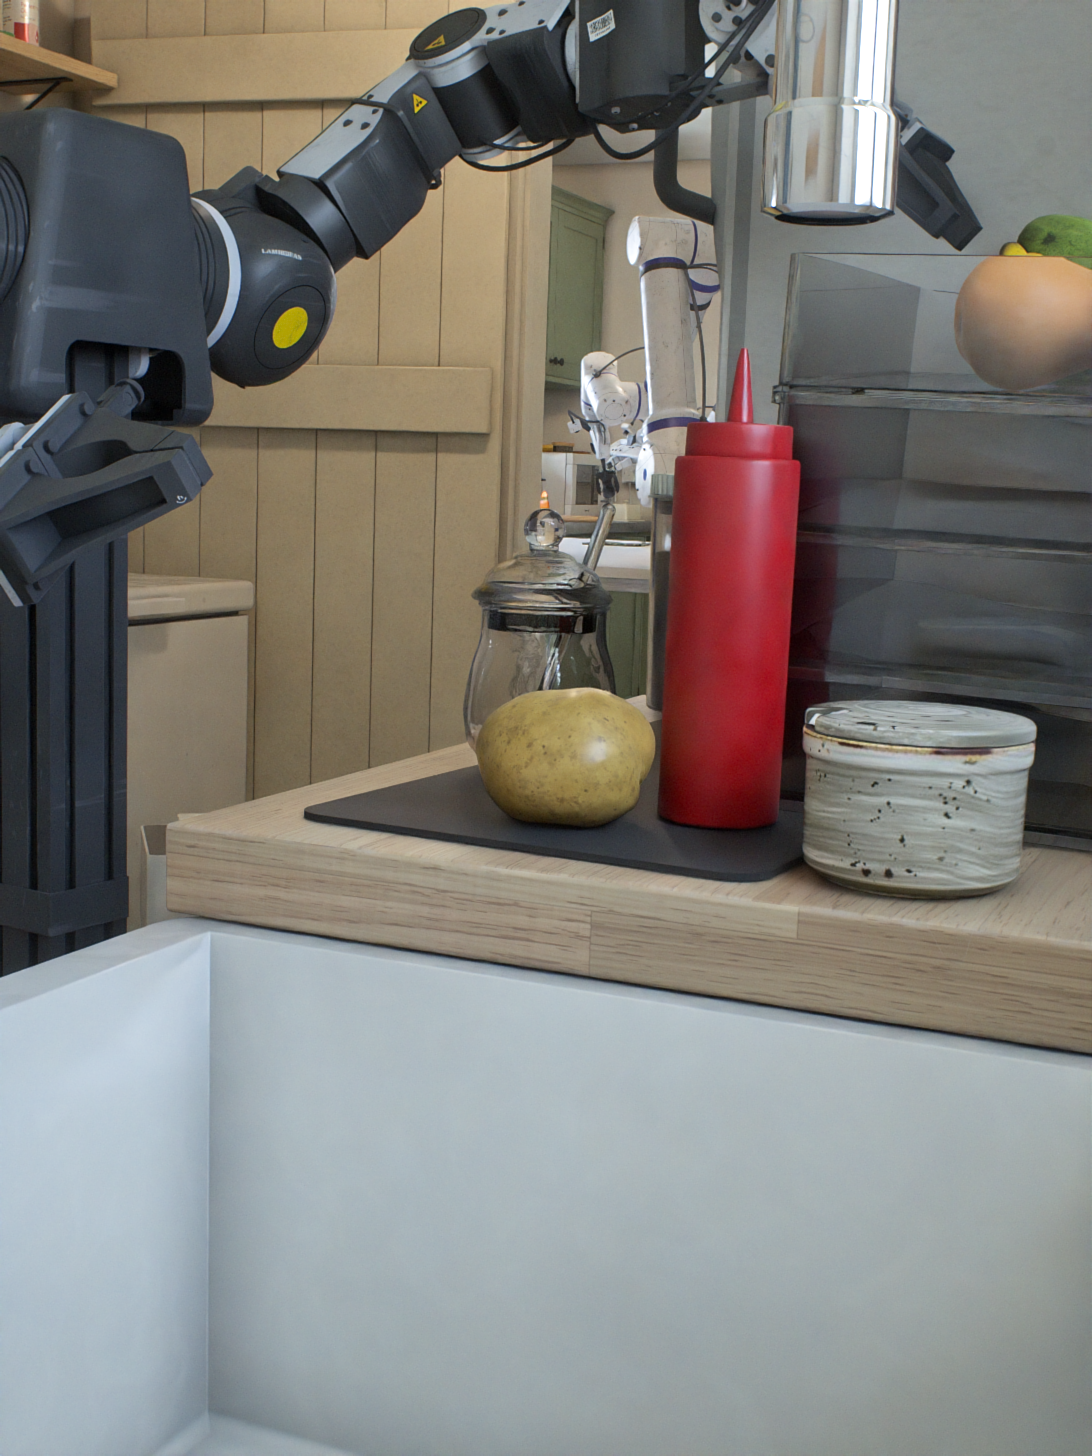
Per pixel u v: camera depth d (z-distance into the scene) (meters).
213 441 3.423
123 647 1.039
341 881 0.727
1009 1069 0.611
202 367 1.029
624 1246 0.678
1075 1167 0.605
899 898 0.666
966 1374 0.628
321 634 3.410
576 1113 0.680
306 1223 0.736
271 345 1.108
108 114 3.400
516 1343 0.701
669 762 0.777
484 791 0.844
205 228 1.044
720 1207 0.660
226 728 3.295
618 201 7.393
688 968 0.670
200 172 3.363
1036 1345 0.617
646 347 4.319
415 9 3.211
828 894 0.669
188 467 0.658
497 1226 0.699
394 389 3.287
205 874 0.755
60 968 0.678
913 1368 0.636
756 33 1.036
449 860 0.707
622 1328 0.681
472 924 0.705
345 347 3.326
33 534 0.664
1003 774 0.658
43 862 1.011
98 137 0.945
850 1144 0.637
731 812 0.766
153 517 0.660
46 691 0.996
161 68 3.335
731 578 0.751
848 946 0.643
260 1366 0.753
